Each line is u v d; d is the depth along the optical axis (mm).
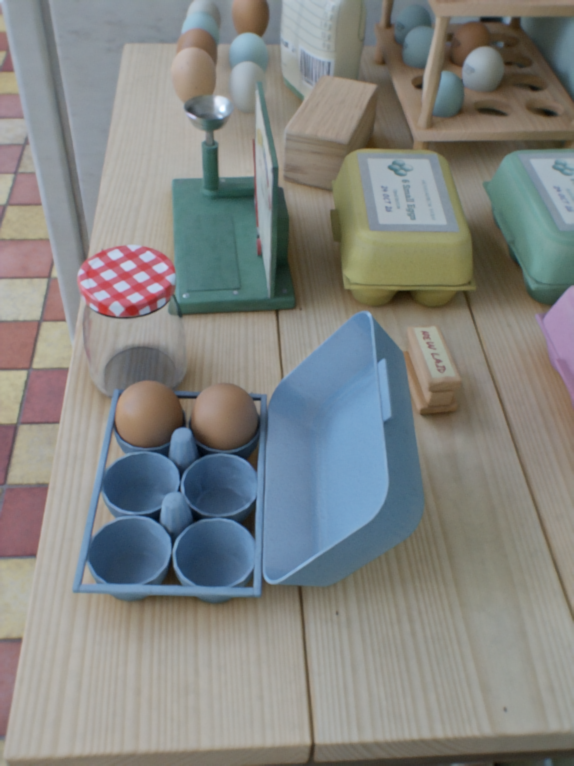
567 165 728
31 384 1716
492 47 965
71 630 484
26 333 1824
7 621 1343
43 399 1687
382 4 979
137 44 1040
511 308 703
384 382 460
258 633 486
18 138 2404
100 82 1140
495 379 645
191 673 468
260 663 473
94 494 511
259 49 874
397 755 462
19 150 2359
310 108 819
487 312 698
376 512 412
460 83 830
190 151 864
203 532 510
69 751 436
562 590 515
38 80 1132
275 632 487
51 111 1167
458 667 476
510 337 677
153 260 573
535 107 887
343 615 496
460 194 825
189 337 664
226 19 1088
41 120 1175
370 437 513
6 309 1878
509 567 524
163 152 861
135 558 514
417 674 472
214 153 749
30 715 448
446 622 496
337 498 513
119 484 542
